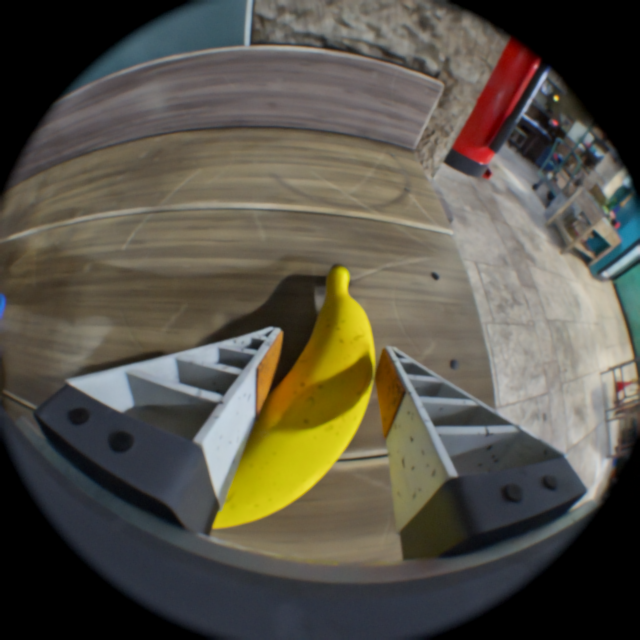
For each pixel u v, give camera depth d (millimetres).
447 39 108
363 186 179
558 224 1796
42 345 91
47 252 115
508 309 1300
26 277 103
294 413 73
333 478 98
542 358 1207
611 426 1089
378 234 160
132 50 90
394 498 50
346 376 84
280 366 116
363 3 87
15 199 129
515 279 1434
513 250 1576
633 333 1666
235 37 116
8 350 79
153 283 122
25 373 80
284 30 116
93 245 124
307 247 146
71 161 162
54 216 128
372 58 151
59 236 122
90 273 116
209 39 111
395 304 139
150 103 148
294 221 153
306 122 202
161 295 120
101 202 140
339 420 78
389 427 68
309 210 161
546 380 1147
